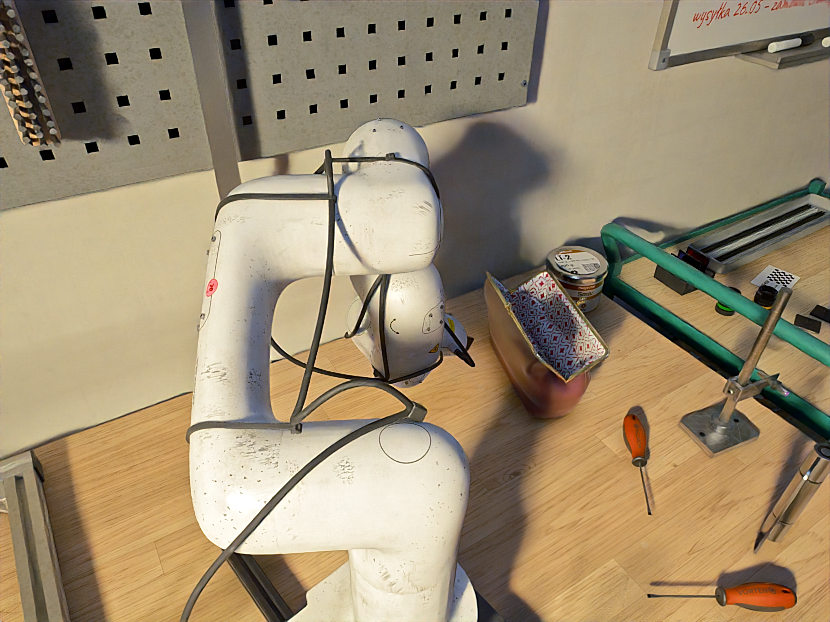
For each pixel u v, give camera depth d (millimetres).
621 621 585
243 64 601
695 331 1007
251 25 585
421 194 446
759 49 1102
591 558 637
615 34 912
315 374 850
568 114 950
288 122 658
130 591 597
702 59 1029
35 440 753
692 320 1037
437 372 859
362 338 668
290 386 830
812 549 651
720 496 703
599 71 936
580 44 885
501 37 748
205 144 623
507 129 898
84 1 505
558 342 854
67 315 689
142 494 686
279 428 355
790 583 620
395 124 512
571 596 603
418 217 441
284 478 344
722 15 1002
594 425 786
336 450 351
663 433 778
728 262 1171
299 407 361
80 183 578
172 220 696
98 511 667
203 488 347
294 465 348
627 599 602
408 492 348
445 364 873
